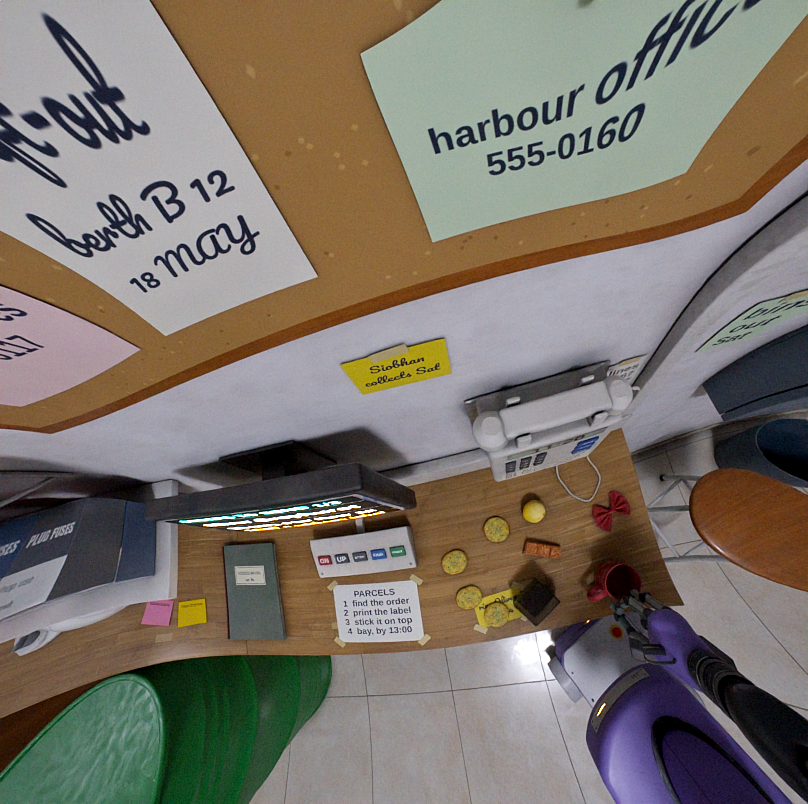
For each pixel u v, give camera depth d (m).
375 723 1.382
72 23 0.106
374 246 0.217
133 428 0.418
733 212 0.220
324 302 0.256
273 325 0.268
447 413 0.546
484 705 1.302
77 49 0.109
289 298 0.245
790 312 0.423
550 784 1.181
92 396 0.300
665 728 0.669
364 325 0.317
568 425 0.442
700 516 0.898
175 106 0.119
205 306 0.229
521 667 1.324
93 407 0.320
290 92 0.122
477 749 1.256
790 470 1.302
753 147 0.180
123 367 0.270
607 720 0.696
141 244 0.169
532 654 1.335
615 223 0.216
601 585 0.655
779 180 0.206
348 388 0.420
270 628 0.849
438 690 1.372
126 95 0.116
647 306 0.354
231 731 0.964
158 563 0.583
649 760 0.663
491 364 0.424
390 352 0.359
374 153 0.157
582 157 0.165
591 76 0.132
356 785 1.328
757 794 0.607
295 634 0.845
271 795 1.408
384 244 0.217
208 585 0.972
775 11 0.136
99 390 0.293
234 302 0.233
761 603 1.214
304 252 0.210
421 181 0.175
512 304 0.322
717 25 0.132
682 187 0.192
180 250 0.181
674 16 0.125
